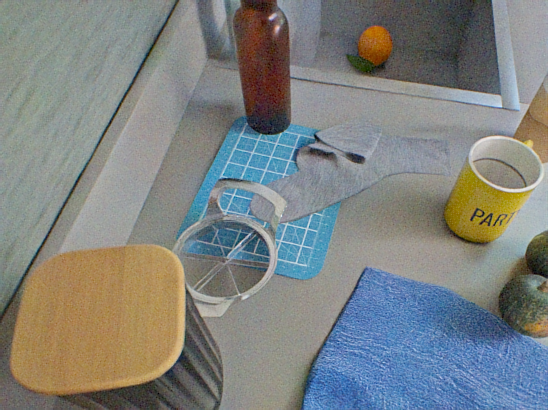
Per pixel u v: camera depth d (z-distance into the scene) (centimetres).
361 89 63.5
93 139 42.6
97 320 26.2
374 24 97.8
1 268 33.3
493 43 72.6
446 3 92.0
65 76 37.4
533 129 54.1
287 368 42.3
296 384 41.6
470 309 46.8
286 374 42.1
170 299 27.2
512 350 44.8
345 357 42.9
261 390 41.1
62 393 24.3
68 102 38.2
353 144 55.6
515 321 42.8
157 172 53.1
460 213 48.6
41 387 24.0
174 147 55.3
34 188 35.6
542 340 45.8
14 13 31.1
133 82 48.4
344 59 97.3
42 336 25.5
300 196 52.2
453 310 46.2
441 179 55.9
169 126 54.4
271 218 50.3
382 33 90.2
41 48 34.2
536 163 45.5
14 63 31.8
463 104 63.5
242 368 42.0
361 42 91.6
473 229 49.0
